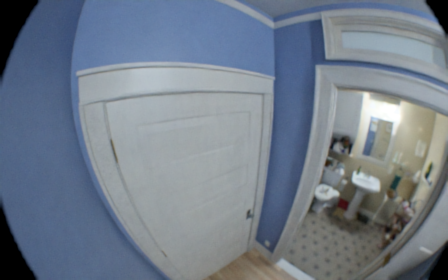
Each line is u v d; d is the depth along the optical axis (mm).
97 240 227
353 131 1654
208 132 708
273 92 976
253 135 945
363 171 1764
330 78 618
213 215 898
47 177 107
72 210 171
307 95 779
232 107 765
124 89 388
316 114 746
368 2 227
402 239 257
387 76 343
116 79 356
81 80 261
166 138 571
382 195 1416
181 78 523
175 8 397
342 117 1769
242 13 612
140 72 409
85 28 194
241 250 1431
